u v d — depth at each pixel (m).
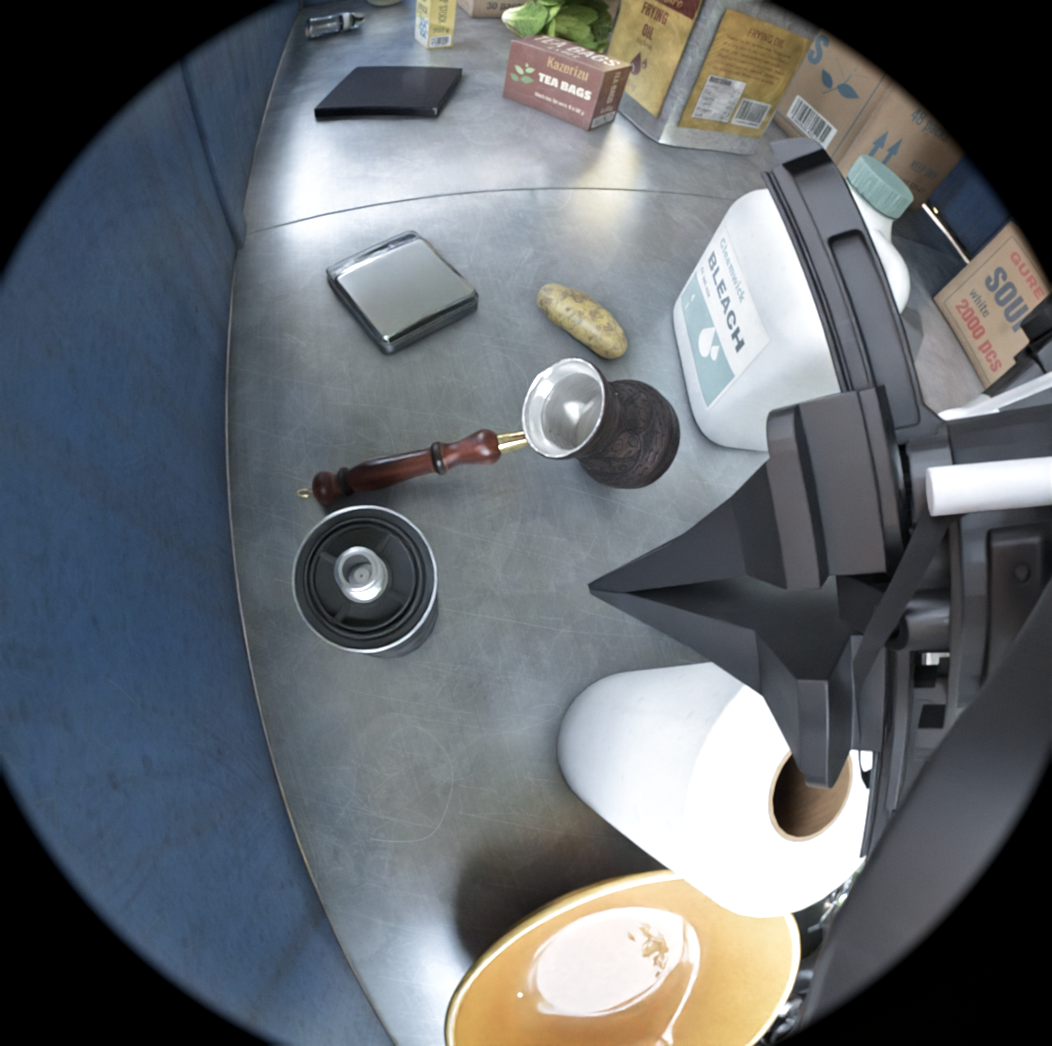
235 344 0.426
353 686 0.356
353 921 0.295
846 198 0.067
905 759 0.079
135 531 0.212
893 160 0.629
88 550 0.164
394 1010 0.268
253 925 0.185
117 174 0.171
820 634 0.090
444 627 0.379
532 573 0.400
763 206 0.319
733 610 0.110
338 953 0.269
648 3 0.439
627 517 0.425
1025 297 0.445
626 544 0.418
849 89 0.535
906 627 0.062
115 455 0.199
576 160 0.578
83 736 0.126
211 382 0.365
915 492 0.057
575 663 0.384
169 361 0.278
